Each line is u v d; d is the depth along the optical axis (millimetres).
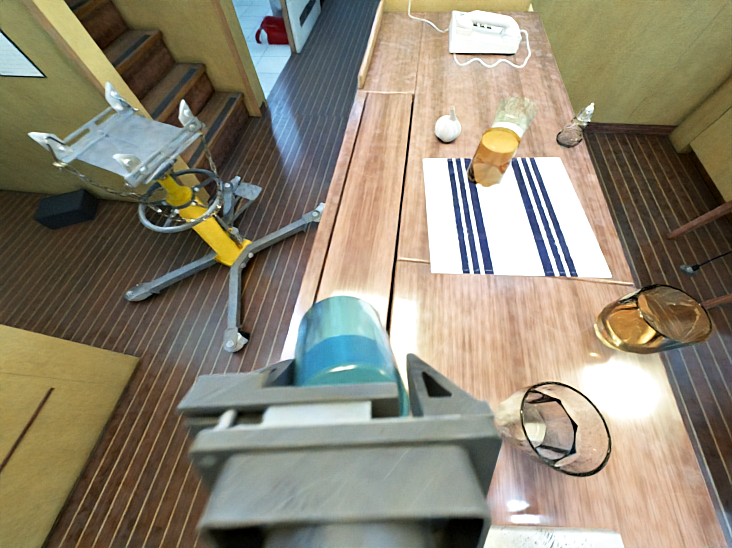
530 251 466
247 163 1914
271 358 1254
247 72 1911
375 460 85
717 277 1318
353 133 648
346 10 3069
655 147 1762
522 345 393
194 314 1382
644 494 308
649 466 320
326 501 76
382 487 78
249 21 3076
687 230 1354
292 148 1965
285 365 148
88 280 1518
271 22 2627
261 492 79
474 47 772
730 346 1167
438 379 140
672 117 1711
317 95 2276
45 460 952
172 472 1064
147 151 838
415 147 612
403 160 594
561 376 371
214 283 1462
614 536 283
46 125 1319
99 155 842
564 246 466
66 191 1814
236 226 1644
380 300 439
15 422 860
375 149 616
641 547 288
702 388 1098
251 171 1872
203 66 1874
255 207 1710
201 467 92
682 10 1306
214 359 1267
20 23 925
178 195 1034
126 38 1705
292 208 1688
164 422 1151
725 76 1495
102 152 848
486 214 509
